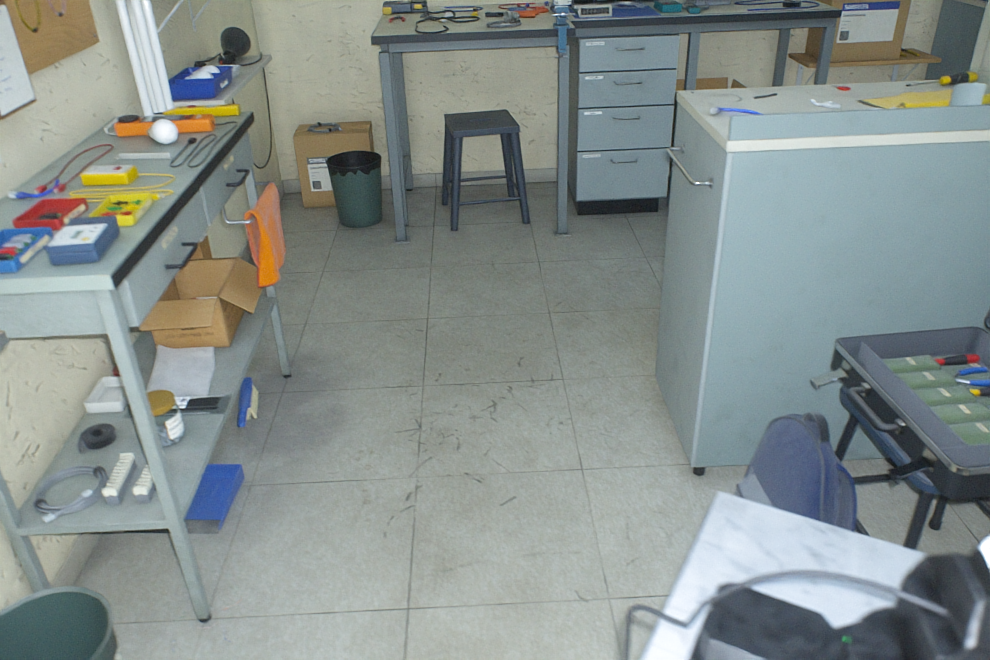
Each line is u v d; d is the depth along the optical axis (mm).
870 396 1581
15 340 1705
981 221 1763
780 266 1801
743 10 3362
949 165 1696
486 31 3126
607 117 3488
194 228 1749
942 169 1700
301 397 2533
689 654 818
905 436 1474
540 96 3997
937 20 3881
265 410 2478
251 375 2656
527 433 2332
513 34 3134
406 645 1703
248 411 2449
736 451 2063
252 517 2062
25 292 1337
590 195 3664
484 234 3627
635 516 2019
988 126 1657
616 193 3664
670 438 2289
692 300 1992
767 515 1001
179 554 1670
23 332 1425
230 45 2913
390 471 2204
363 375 2633
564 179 3468
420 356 2725
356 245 3567
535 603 1790
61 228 1505
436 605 1794
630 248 3440
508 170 3909
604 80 3409
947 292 1850
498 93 3983
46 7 1864
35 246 1406
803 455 1643
